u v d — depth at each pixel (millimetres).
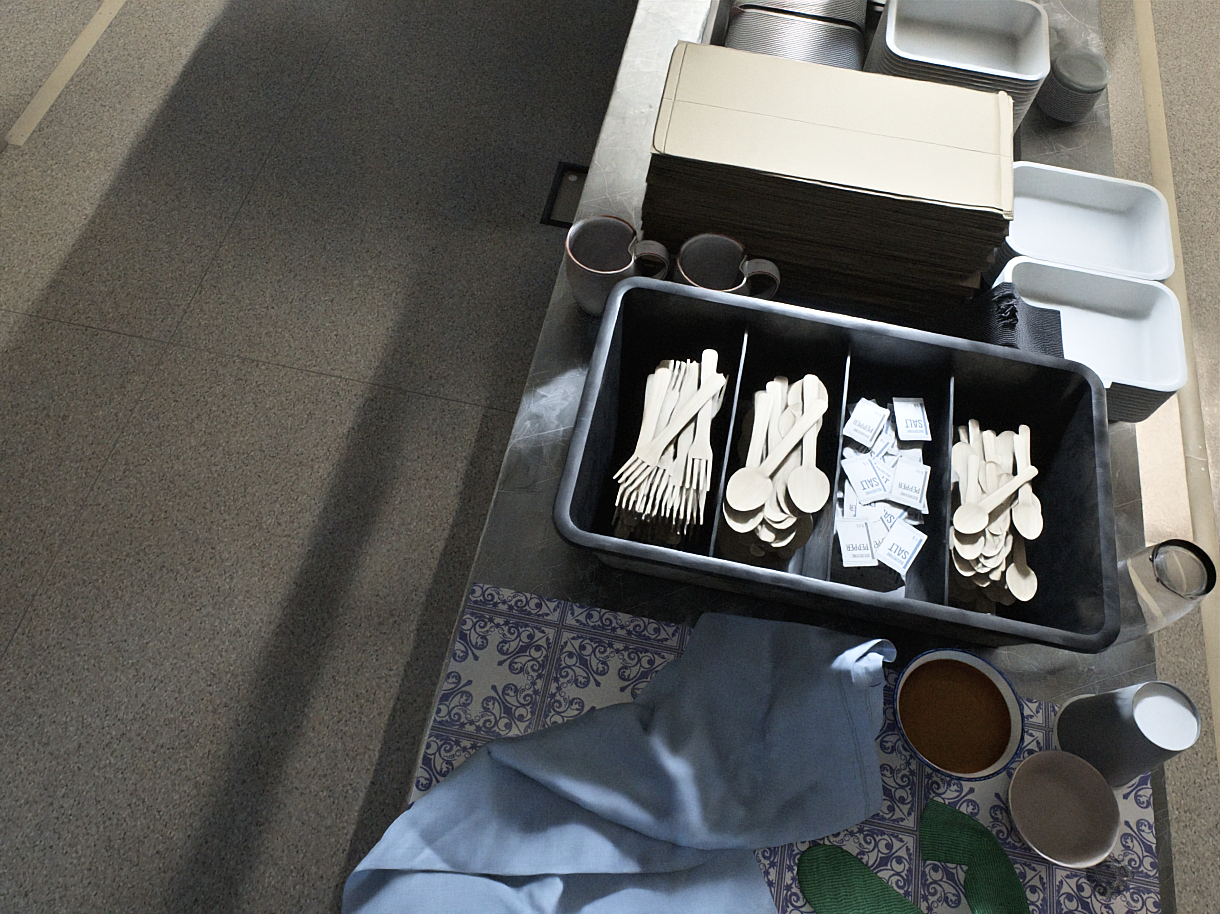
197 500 1925
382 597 1850
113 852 1605
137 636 1785
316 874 1607
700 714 840
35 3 2612
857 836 838
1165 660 1882
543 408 1033
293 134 2431
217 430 2005
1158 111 2666
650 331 994
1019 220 1118
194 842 1620
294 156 2394
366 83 2536
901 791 859
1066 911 819
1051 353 1022
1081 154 1276
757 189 994
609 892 803
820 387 949
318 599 1840
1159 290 1037
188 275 2196
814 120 1008
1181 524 2033
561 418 1029
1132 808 864
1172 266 1052
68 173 2324
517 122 2499
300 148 2409
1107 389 988
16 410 2000
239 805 1653
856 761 801
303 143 2418
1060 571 886
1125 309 1060
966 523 881
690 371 942
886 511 898
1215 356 2258
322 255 2247
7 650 1758
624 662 902
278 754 1697
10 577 1825
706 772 825
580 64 2622
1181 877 1687
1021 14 1153
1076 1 1436
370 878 801
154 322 2128
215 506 1921
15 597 1807
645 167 1217
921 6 1167
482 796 821
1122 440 1058
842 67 1141
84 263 2195
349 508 1937
